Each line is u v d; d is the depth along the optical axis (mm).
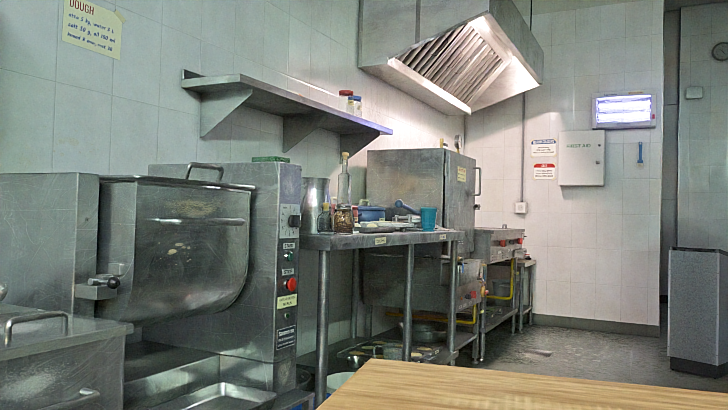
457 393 408
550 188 5038
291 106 2449
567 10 5025
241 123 2459
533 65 4212
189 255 1429
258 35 2556
